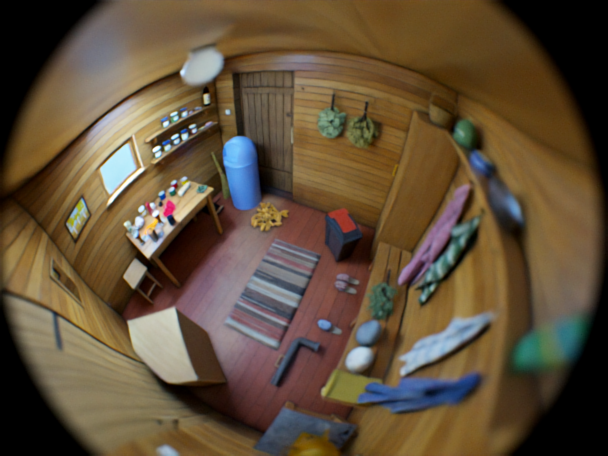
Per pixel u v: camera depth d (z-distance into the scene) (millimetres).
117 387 300
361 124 1791
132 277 1628
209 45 457
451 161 1204
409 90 1339
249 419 1178
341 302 2102
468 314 622
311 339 1830
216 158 2868
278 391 1447
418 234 1866
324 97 1805
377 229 2397
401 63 945
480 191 502
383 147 1944
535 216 223
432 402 388
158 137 1705
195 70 518
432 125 1124
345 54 1324
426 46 208
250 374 1548
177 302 1971
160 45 156
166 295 2006
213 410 1149
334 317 1989
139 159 1592
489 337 356
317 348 1765
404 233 1946
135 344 953
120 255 1645
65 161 418
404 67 1161
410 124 1607
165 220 1815
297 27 366
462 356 482
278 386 1484
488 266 589
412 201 1657
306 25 332
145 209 1923
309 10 173
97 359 328
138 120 1288
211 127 2469
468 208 955
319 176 2601
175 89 1535
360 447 539
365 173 2278
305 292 2176
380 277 1808
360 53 1101
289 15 215
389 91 1457
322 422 850
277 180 3186
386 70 1290
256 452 542
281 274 2307
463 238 828
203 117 2231
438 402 351
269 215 2853
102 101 273
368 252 2543
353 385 1149
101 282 1306
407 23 114
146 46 110
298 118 2115
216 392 1349
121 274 1685
